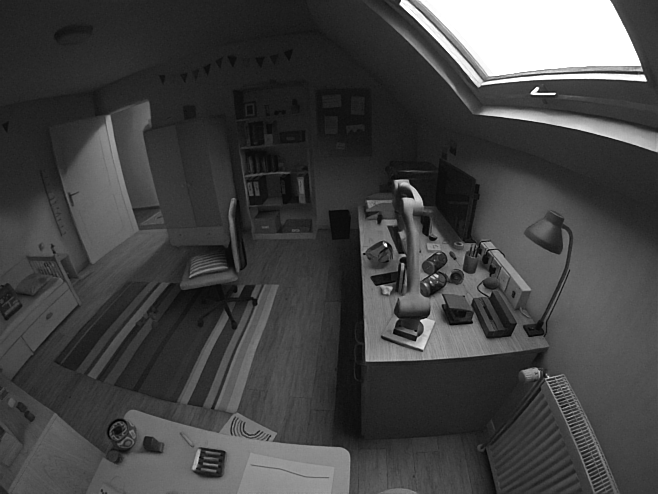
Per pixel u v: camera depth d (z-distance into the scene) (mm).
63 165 2324
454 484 940
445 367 879
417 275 882
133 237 3719
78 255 2823
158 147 2550
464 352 837
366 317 1032
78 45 1148
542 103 677
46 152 2105
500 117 930
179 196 2842
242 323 2045
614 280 523
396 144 2973
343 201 3377
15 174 1691
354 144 3000
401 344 893
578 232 690
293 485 666
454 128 1710
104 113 2807
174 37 1814
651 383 326
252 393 1495
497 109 987
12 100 1331
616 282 515
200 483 640
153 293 2399
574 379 642
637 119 321
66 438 570
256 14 1717
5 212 1614
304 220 3418
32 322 1525
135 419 815
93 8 797
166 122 2523
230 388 1513
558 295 765
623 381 427
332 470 713
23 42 671
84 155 2643
